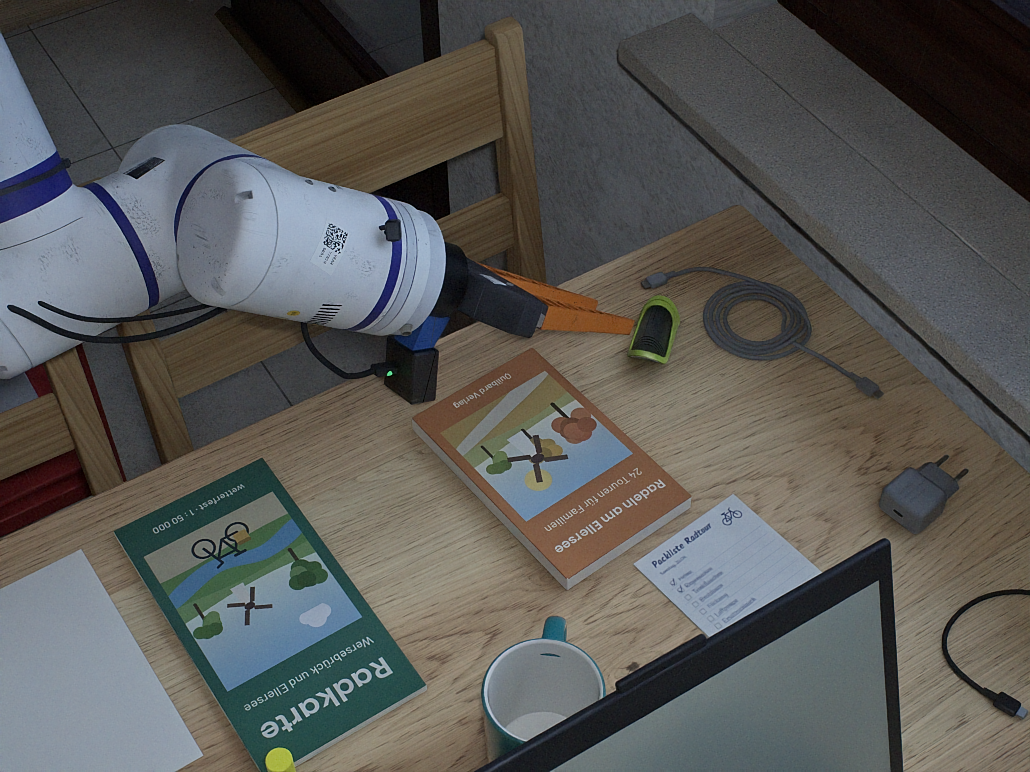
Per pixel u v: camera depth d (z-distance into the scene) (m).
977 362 1.136
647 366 1.303
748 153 1.292
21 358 1.073
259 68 2.794
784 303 1.342
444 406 1.254
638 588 1.155
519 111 1.457
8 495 1.882
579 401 1.256
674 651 0.848
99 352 2.336
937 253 1.211
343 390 1.287
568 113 1.737
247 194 1.016
